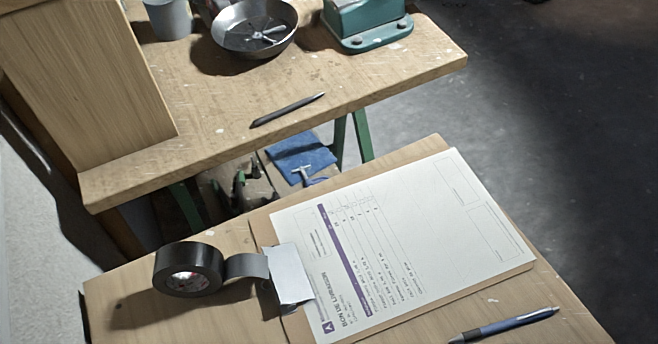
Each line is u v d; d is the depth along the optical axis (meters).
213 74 0.887
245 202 1.472
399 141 1.903
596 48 2.127
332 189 0.782
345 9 0.856
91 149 0.750
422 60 0.862
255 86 0.858
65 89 0.671
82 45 0.642
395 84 0.836
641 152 1.776
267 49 0.856
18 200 0.654
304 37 0.930
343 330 0.643
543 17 2.284
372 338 0.637
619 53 2.096
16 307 0.535
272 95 0.841
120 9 0.632
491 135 1.882
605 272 1.515
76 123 0.711
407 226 0.730
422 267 0.688
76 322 0.677
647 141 1.803
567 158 1.787
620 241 1.573
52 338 0.588
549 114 1.922
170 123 0.778
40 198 0.734
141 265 0.731
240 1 0.976
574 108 1.930
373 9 0.874
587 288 1.489
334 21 0.889
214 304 0.684
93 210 0.745
